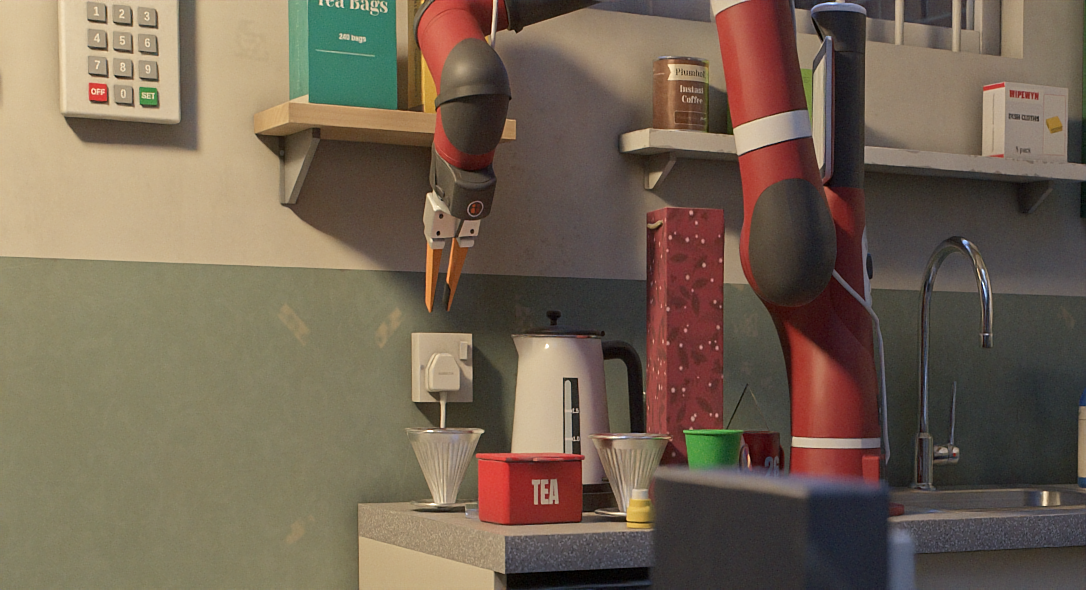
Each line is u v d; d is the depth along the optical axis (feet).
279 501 9.723
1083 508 10.273
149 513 9.397
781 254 8.864
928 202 11.647
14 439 9.054
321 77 9.142
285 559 9.759
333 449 9.849
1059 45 12.081
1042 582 9.978
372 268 9.892
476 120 8.718
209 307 9.479
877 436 9.648
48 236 9.072
